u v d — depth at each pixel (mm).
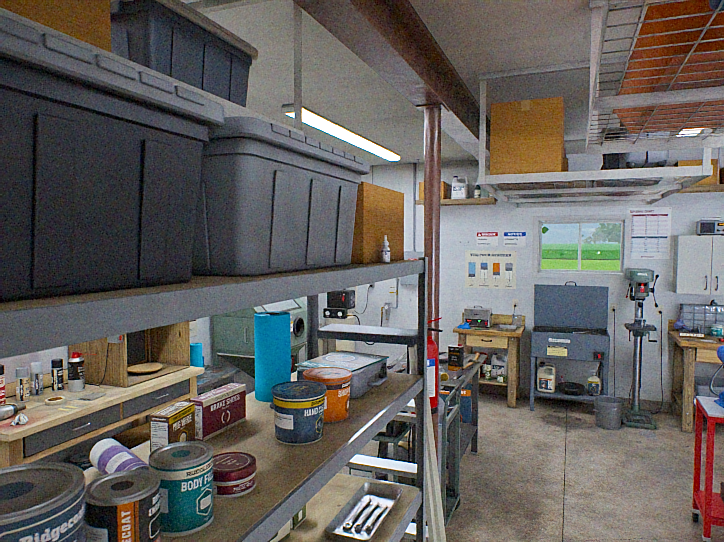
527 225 6218
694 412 5673
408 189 6739
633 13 2301
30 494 633
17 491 640
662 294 5731
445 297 6629
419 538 1988
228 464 1045
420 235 6710
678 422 5433
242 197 958
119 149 680
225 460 1064
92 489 791
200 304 757
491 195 6186
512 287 6315
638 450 4703
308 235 1181
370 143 5171
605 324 5914
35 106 571
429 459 2106
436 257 2870
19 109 555
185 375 3805
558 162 3021
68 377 3361
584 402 6081
